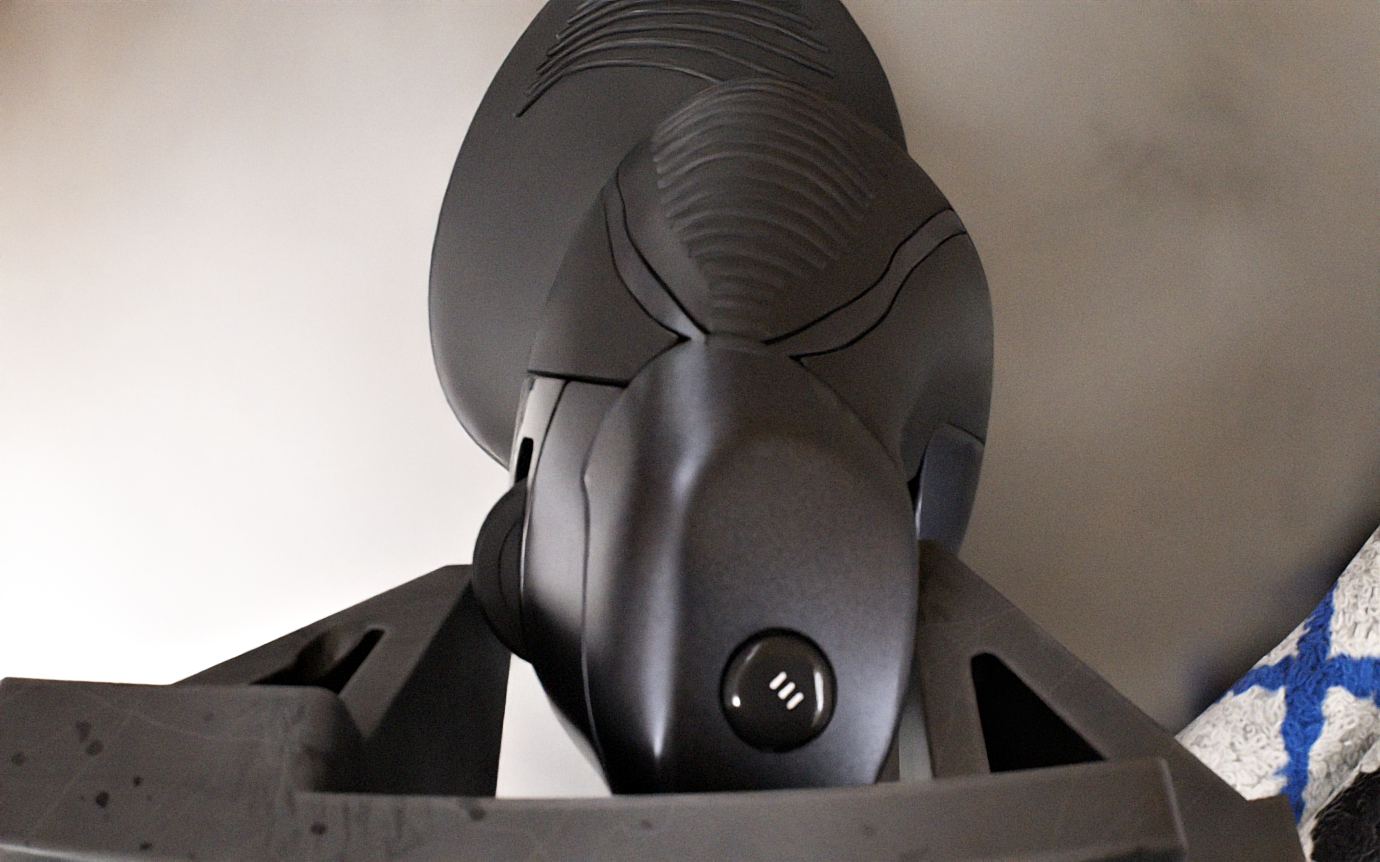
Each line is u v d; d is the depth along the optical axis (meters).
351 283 0.160
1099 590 0.157
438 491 0.159
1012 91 0.158
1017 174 0.158
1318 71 0.157
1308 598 0.156
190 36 0.161
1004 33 0.158
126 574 0.160
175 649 0.160
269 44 0.161
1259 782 0.138
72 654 0.160
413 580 0.120
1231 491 0.157
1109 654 0.157
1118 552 0.157
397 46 0.160
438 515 0.159
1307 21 0.158
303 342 0.160
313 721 0.077
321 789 0.074
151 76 0.161
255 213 0.160
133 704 0.079
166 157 0.161
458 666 0.112
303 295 0.160
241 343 0.160
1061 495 0.157
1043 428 0.157
